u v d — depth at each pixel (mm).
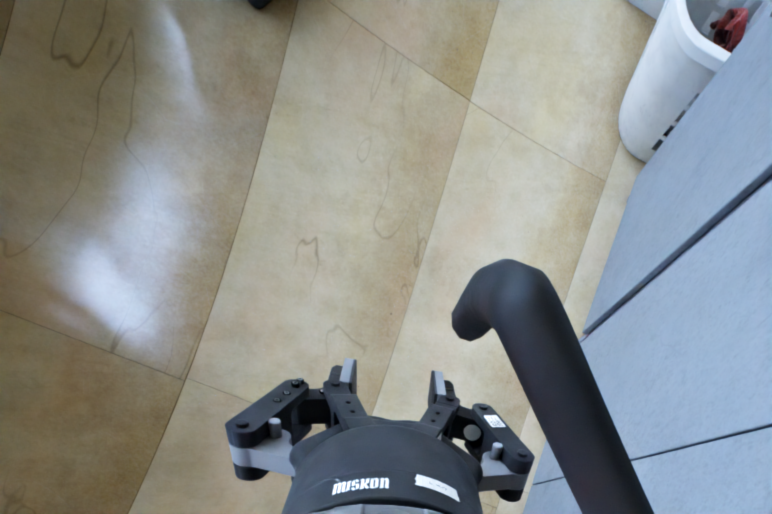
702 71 1062
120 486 994
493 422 222
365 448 139
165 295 1027
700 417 624
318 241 1098
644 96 1157
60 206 1000
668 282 846
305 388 218
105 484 989
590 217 1250
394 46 1153
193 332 1034
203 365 1035
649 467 686
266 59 1093
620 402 844
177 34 1059
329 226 1105
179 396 1022
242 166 1071
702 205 842
